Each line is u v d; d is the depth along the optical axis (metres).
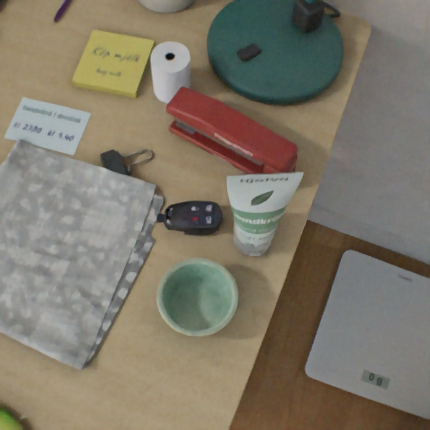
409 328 1.321
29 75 0.704
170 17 0.741
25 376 0.572
